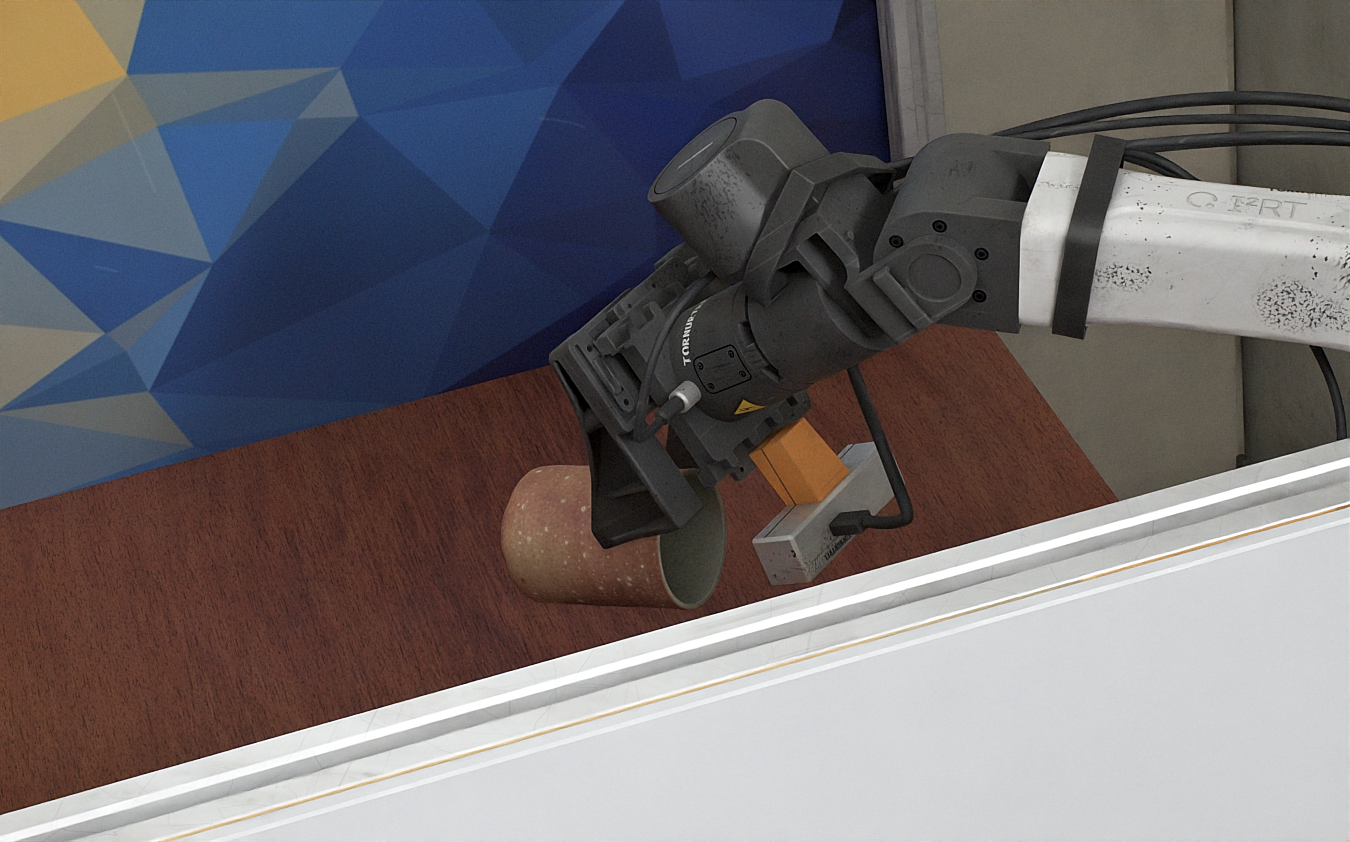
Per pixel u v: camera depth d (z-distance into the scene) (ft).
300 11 6.459
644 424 5.061
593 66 6.704
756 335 4.888
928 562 2.999
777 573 5.033
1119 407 9.077
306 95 6.556
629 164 6.847
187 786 2.869
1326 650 3.053
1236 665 3.031
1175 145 4.697
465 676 6.211
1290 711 3.080
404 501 6.700
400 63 6.578
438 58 6.596
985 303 4.691
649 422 6.826
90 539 6.723
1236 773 3.102
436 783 2.838
